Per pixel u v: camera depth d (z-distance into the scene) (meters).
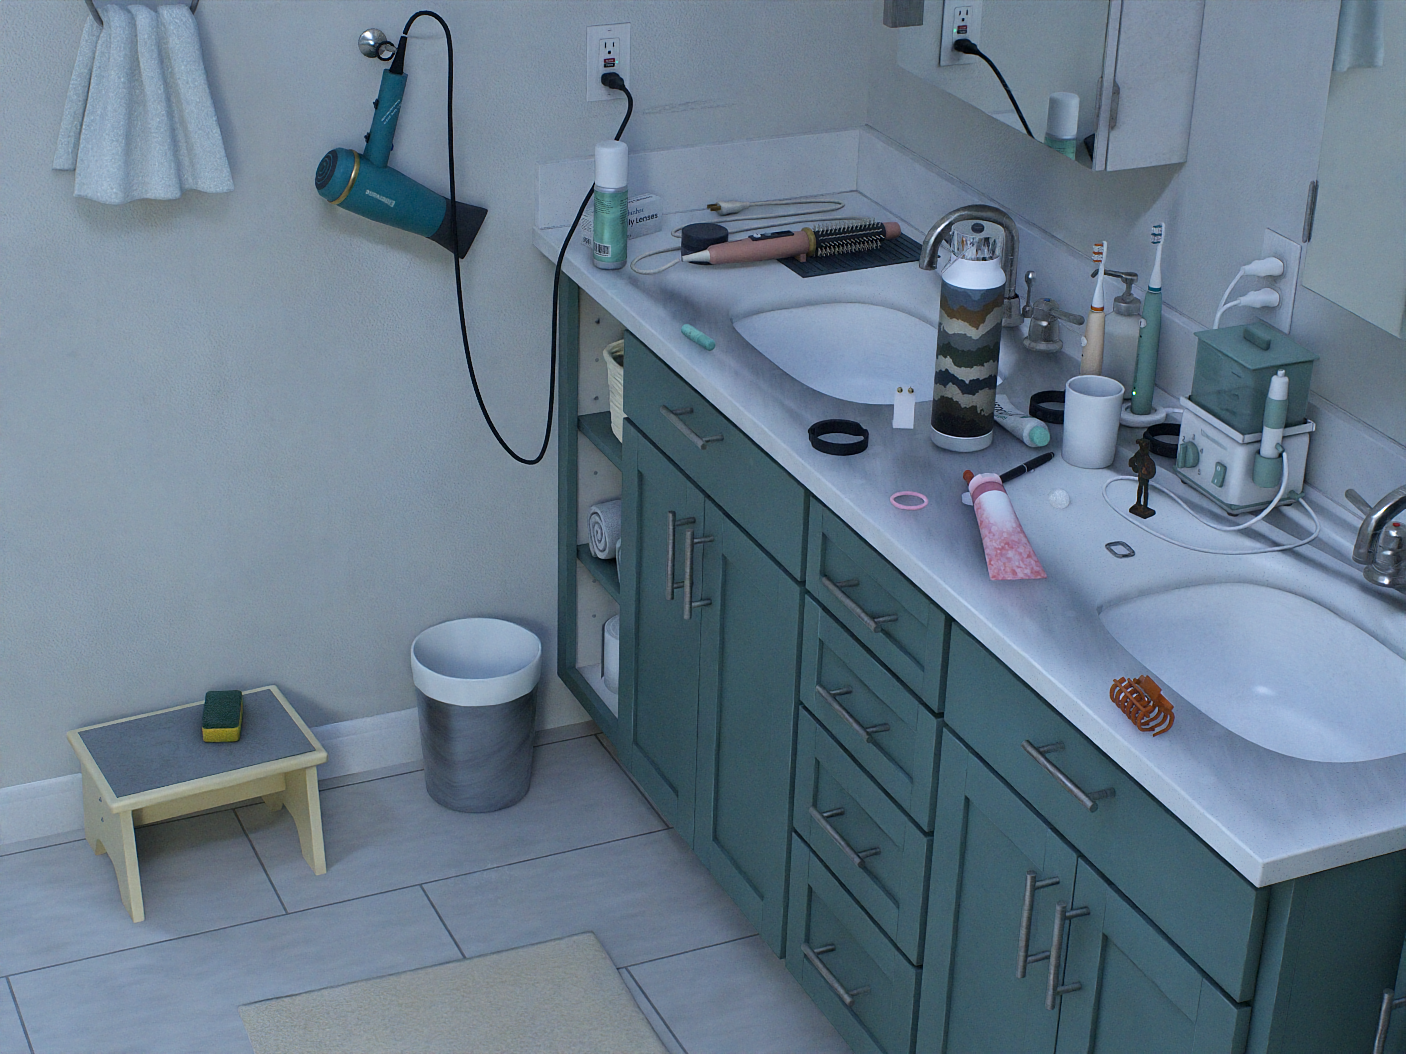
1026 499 2.910
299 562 3.795
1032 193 3.476
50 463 3.558
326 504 3.773
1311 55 2.867
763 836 3.362
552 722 4.119
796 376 3.562
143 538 3.669
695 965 3.544
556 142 3.683
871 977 3.116
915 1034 3.027
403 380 3.740
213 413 3.633
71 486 3.586
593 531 3.916
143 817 3.668
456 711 3.787
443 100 3.580
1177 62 3.055
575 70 3.647
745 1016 3.441
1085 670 2.545
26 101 3.328
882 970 3.083
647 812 3.900
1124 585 2.741
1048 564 2.759
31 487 3.561
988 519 2.788
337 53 3.483
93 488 3.602
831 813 3.104
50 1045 3.337
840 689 3.029
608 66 3.658
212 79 3.423
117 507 3.630
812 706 3.130
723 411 3.180
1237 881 2.319
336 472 3.758
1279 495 2.802
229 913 3.624
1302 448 2.872
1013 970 2.768
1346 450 2.893
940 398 3.010
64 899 3.642
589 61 3.645
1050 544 2.805
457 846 3.799
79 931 3.572
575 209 3.718
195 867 3.727
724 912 3.663
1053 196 3.427
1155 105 3.068
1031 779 2.647
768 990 3.496
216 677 3.818
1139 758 2.399
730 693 3.387
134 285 3.500
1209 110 3.066
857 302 3.553
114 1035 3.361
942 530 2.829
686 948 3.580
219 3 3.383
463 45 3.557
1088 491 2.934
